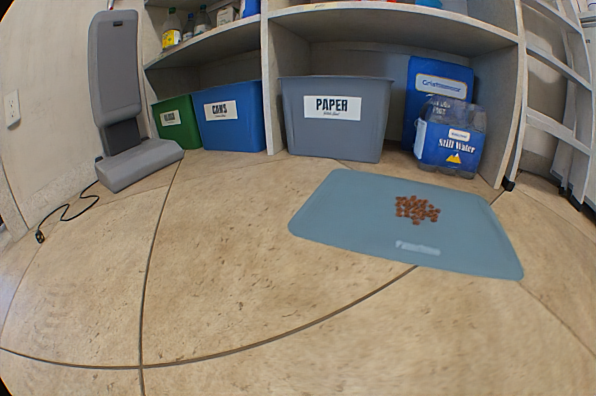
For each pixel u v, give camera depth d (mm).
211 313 175
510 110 319
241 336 157
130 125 528
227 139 640
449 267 219
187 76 838
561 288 127
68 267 170
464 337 135
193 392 98
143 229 288
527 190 420
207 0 588
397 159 584
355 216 324
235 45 621
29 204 210
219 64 836
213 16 705
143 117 700
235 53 764
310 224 307
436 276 212
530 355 81
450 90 493
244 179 460
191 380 108
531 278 168
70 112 335
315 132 541
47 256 166
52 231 235
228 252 257
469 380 94
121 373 85
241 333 160
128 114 487
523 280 171
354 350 147
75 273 167
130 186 453
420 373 116
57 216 295
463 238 262
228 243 273
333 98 473
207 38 462
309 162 550
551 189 436
